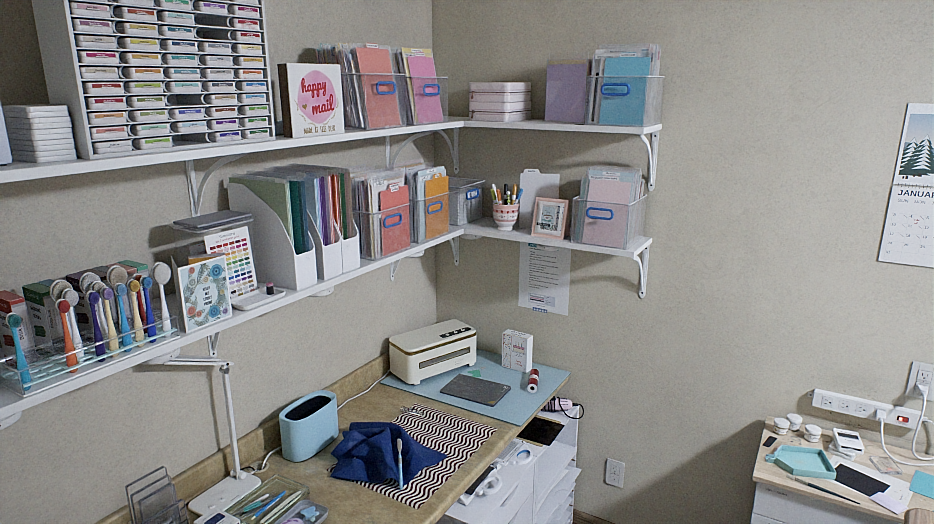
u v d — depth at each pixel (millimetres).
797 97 1827
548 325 2456
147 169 1486
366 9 2069
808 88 1807
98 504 1498
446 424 2082
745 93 1896
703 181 2022
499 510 1892
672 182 2074
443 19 2371
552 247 2142
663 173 2082
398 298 2471
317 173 1632
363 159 2166
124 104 1162
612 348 2336
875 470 1784
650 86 1888
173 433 1654
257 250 1650
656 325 2224
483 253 2533
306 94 1552
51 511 1402
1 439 1291
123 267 1314
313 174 1634
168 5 1210
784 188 1903
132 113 1193
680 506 2347
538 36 2192
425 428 2056
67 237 1349
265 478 1801
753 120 1903
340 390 2205
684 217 2081
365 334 2318
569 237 2154
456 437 2003
